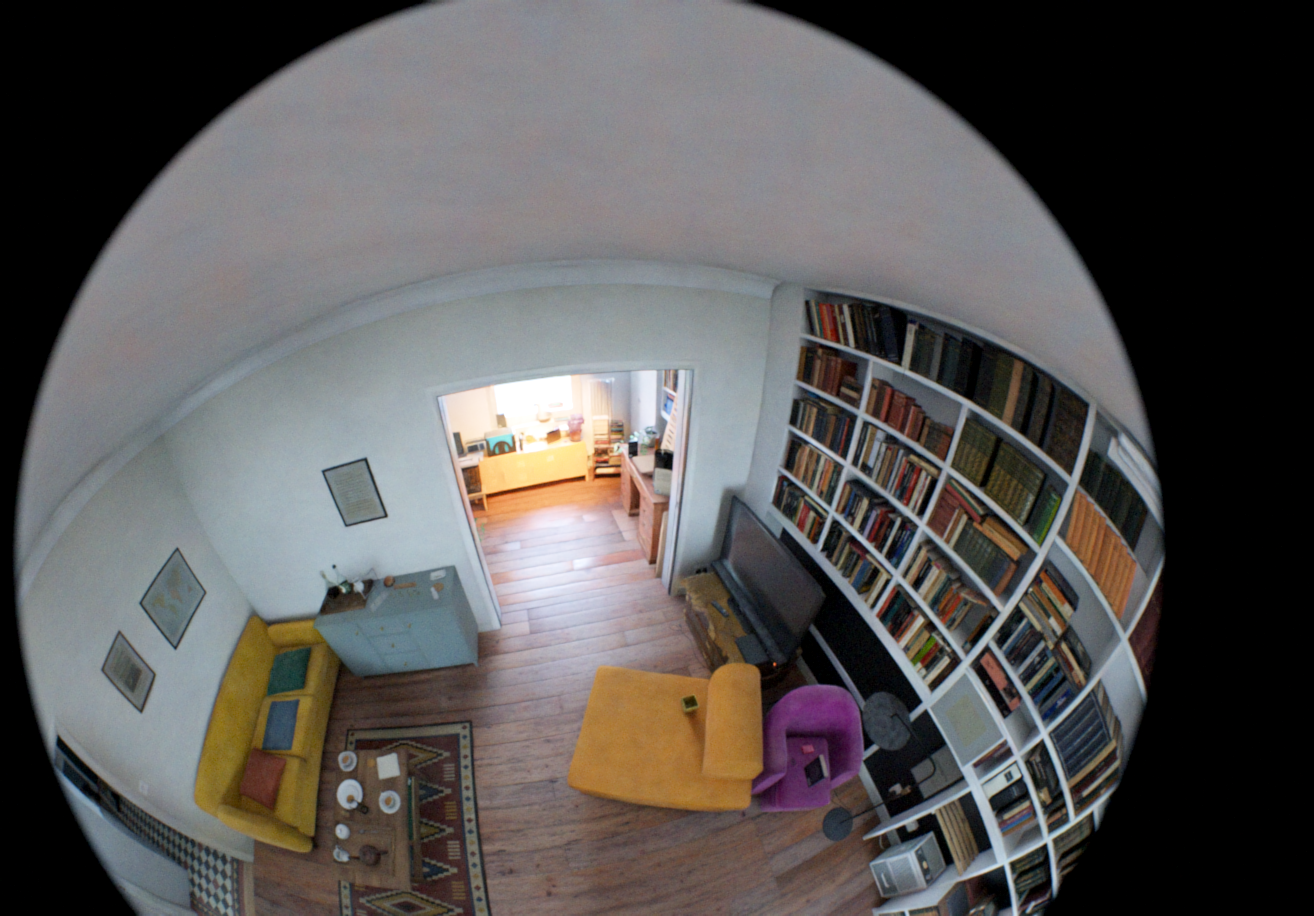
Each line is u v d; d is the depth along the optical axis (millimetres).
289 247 297
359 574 2483
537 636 3083
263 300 505
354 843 1302
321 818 1685
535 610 3318
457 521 2413
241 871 1032
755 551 2293
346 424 1789
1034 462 583
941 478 1030
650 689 2163
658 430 4335
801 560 2498
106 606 642
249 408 1471
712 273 1596
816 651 2406
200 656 1560
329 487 1979
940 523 1087
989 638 814
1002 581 758
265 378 1409
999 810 506
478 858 1663
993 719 713
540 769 2177
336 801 1489
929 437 1057
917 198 132
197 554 1697
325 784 1911
